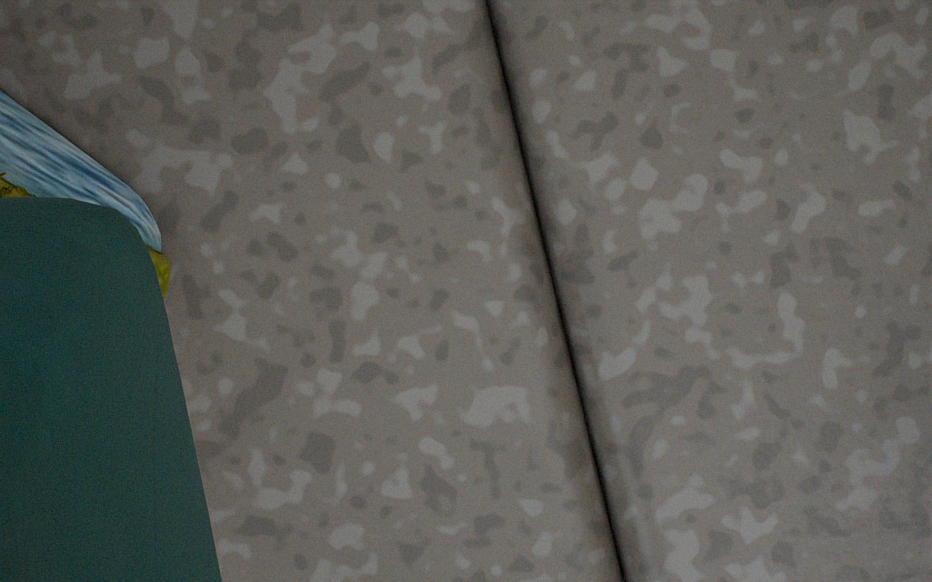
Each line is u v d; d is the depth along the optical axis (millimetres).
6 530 59
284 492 156
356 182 155
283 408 156
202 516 83
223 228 155
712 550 159
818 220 157
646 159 156
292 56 154
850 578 159
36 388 65
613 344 157
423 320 156
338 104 155
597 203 156
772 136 156
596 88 155
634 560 159
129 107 154
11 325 67
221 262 155
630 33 155
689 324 157
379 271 156
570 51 155
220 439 156
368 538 157
